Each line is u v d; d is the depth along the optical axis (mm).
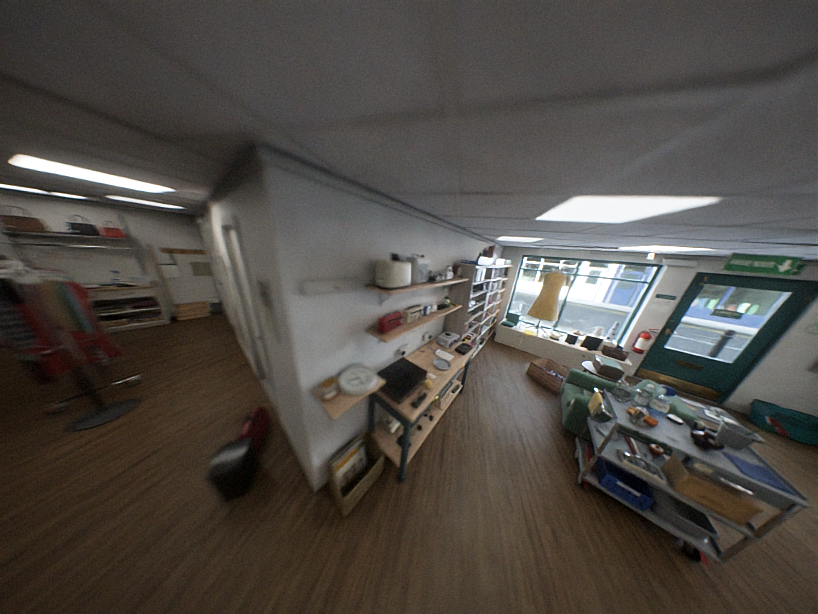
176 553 1074
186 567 1033
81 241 3021
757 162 512
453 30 279
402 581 1052
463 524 1299
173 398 2061
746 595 1113
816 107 345
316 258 938
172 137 687
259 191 793
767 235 1246
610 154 538
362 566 1089
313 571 1057
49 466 1400
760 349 2512
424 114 455
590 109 395
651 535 1331
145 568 1018
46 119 636
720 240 1562
